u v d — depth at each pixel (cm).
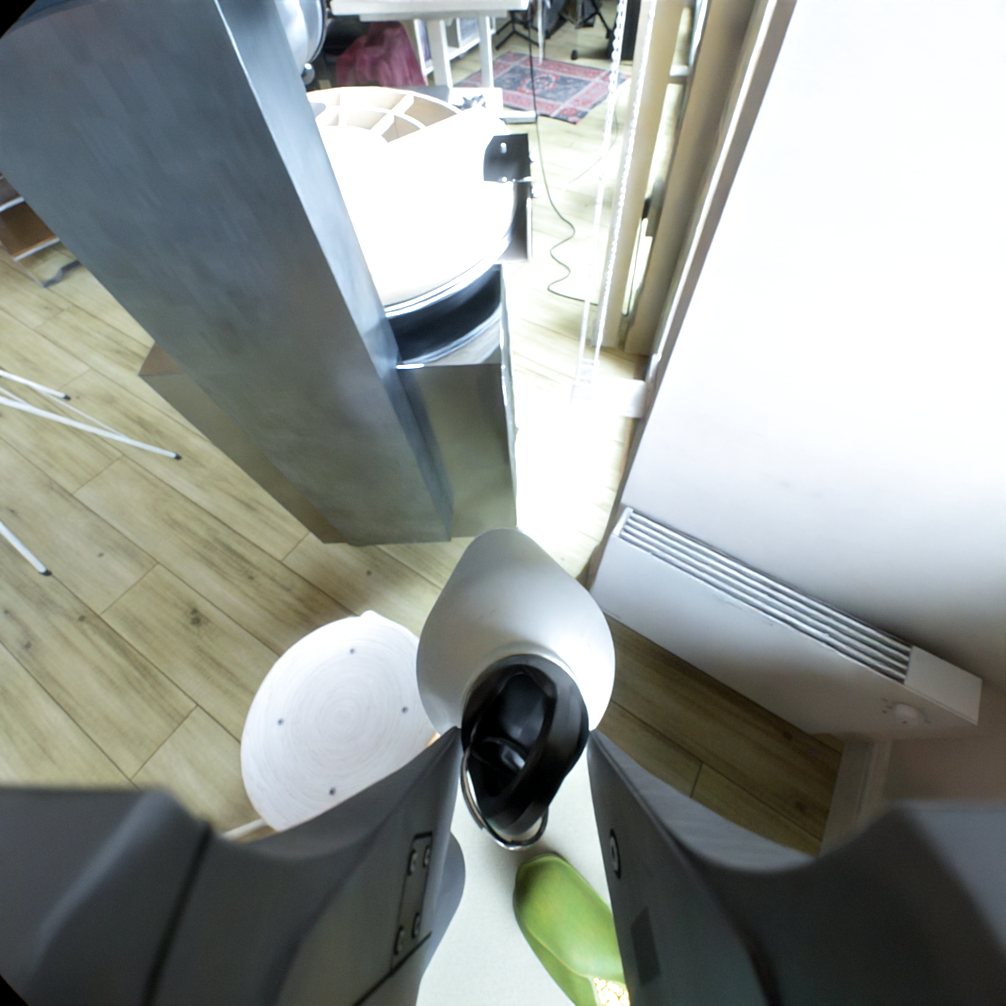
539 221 219.8
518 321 184.5
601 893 36.9
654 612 88.4
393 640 76.1
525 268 202.0
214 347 55.1
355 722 70.1
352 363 57.6
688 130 112.7
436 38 153.2
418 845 8.5
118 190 40.1
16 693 117.5
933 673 61.2
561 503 140.3
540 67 307.4
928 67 26.6
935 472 45.2
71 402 168.3
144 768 108.1
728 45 99.1
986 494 44.2
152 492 147.3
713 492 65.0
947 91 26.9
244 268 46.5
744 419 52.2
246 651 120.6
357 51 184.1
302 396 62.7
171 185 39.9
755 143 33.4
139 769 108.0
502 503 106.9
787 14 29.3
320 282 47.9
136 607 128.0
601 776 10.8
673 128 258.6
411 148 76.5
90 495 147.4
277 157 38.2
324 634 77.1
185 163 38.5
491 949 35.5
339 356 56.6
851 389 43.2
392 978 7.3
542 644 14.2
